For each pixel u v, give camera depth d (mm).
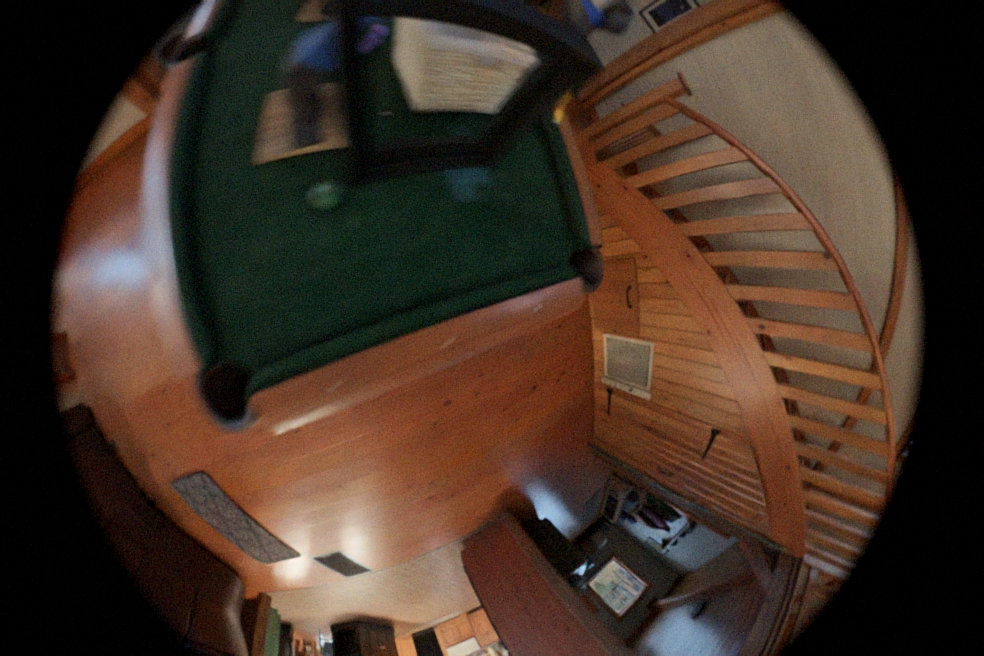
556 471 2054
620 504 2763
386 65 250
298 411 279
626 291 1409
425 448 1265
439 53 176
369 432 1077
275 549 681
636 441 1658
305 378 283
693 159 624
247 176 192
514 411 1575
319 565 873
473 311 422
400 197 356
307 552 833
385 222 353
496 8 60
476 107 363
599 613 1660
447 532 1471
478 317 426
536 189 502
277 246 260
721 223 652
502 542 1508
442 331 395
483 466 1523
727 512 708
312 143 230
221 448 578
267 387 249
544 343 1613
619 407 1792
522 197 486
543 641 518
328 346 305
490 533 1635
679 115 869
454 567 1621
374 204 336
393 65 257
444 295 433
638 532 2819
